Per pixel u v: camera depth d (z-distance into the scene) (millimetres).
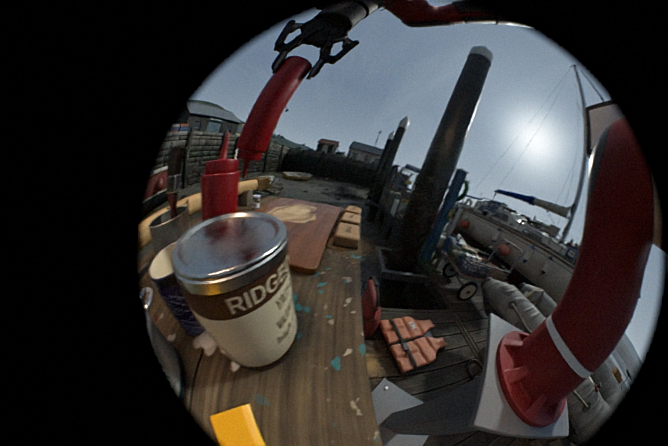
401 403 588
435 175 1596
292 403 66
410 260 2104
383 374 750
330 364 123
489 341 198
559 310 121
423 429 254
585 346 56
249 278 55
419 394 673
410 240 1961
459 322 1418
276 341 86
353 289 243
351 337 164
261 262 63
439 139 1441
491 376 135
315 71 76
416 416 303
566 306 109
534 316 739
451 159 1517
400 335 983
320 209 518
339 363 128
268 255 68
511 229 3390
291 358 107
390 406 557
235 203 97
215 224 60
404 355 858
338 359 132
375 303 778
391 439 366
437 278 2129
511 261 3458
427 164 1609
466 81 948
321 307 185
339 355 137
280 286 86
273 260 73
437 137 1454
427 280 2141
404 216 1965
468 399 197
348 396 98
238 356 54
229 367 51
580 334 69
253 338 62
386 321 1067
